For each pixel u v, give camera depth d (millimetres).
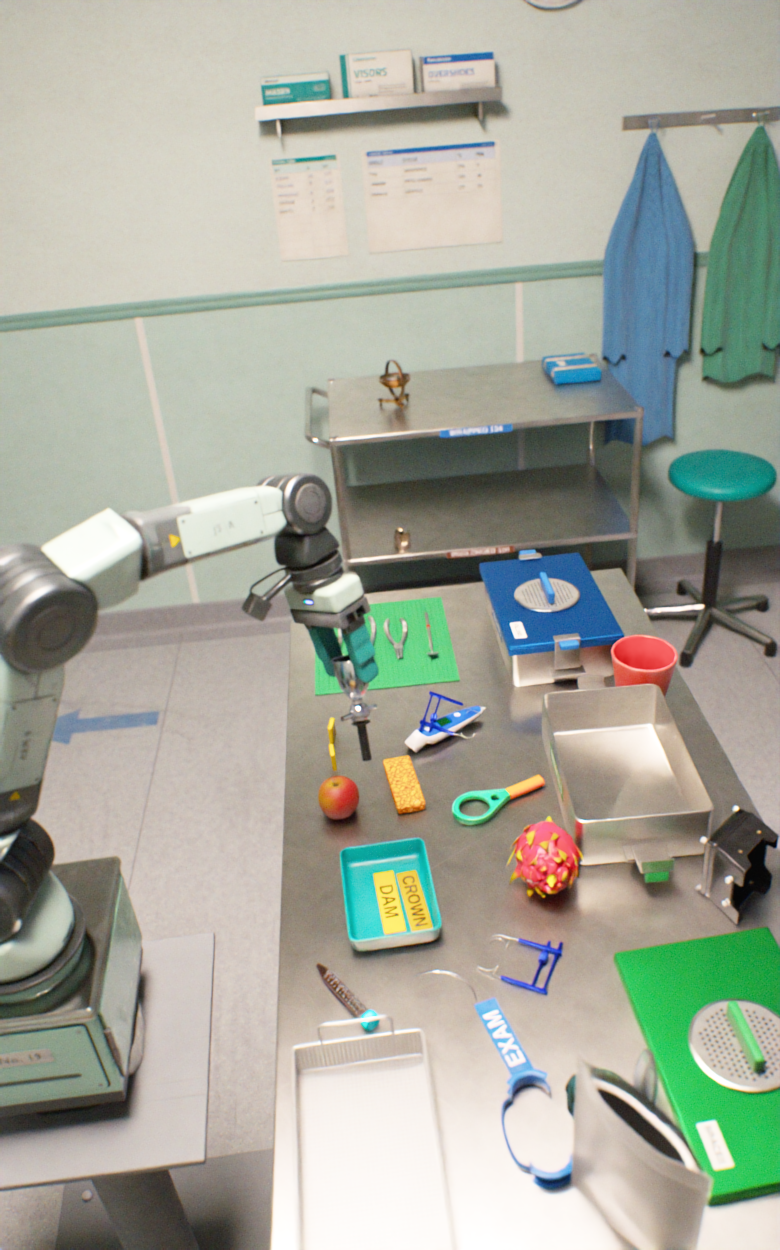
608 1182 878
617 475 3502
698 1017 1108
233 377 3209
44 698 972
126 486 3373
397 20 2717
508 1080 1061
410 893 1326
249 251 3010
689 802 1427
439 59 2677
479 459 3428
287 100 2701
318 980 1220
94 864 1311
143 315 3076
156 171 2870
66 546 951
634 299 3117
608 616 1734
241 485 3406
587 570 1881
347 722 1674
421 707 1696
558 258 3096
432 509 3128
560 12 2738
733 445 3477
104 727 3186
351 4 2688
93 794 2903
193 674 3420
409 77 2700
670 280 3076
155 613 3637
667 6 2749
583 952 1228
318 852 1413
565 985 1187
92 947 1188
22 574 908
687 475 3084
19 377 3149
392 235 3016
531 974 1205
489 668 1783
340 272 3065
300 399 3266
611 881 1326
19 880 1071
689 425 3425
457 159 2917
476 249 3062
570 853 1282
